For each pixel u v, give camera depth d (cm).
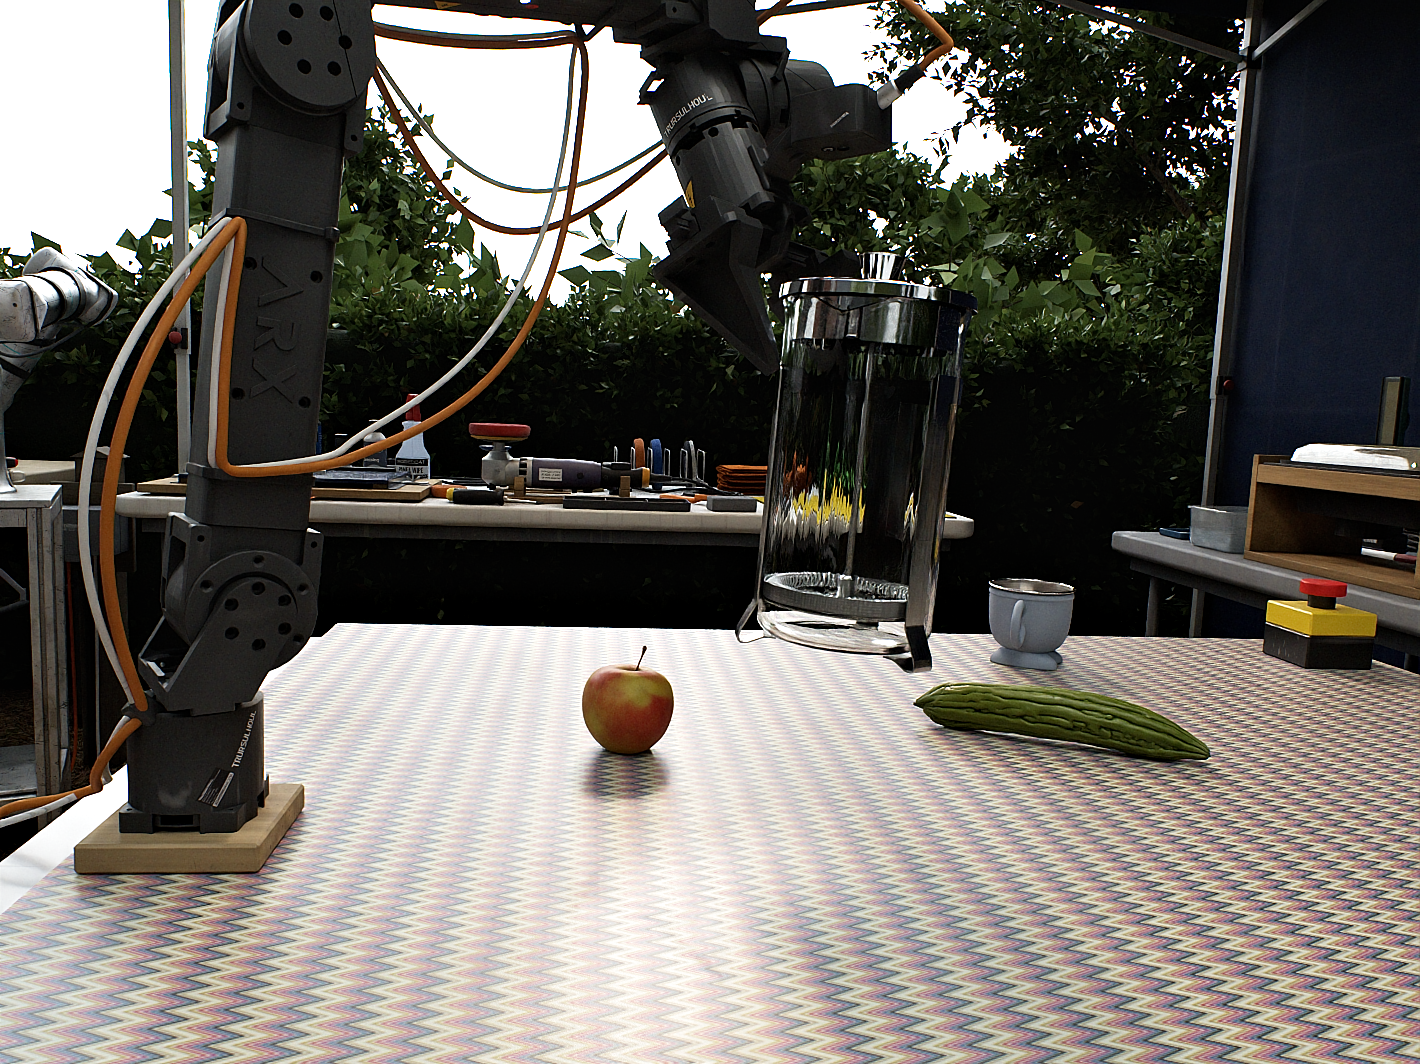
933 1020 39.8
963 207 874.2
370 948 43.4
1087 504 364.5
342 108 50.3
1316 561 172.2
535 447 338.7
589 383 340.5
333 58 48.6
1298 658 102.1
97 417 41.9
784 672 91.8
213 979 40.6
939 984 42.4
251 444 50.0
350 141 50.9
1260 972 44.3
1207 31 1332.8
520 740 70.6
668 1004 40.2
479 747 68.8
